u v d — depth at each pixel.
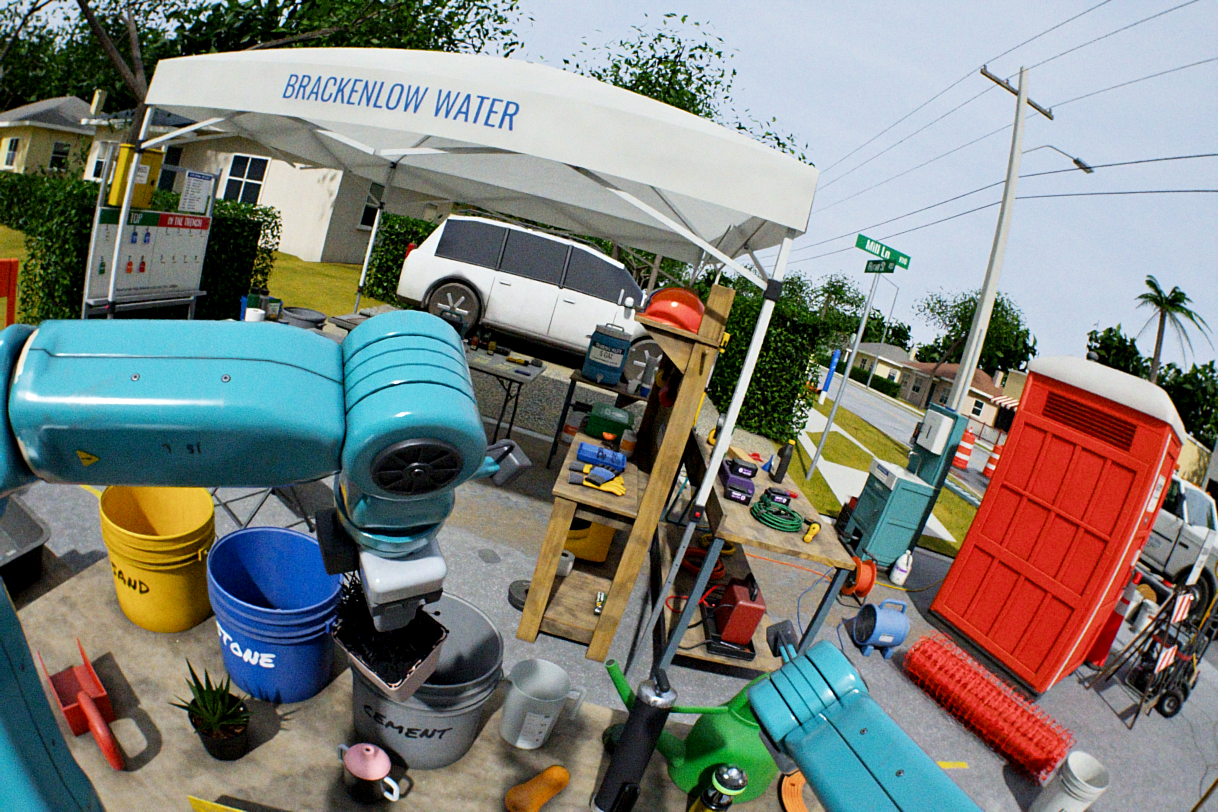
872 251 5.597
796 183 1.671
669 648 2.124
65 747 0.142
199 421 0.167
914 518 4.149
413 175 4.657
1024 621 2.666
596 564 2.904
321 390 0.207
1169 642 2.340
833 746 0.231
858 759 0.212
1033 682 2.426
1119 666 2.620
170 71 1.670
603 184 1.752
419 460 0.220
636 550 2.184
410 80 1.669
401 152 1.746
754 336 1.805
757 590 2.267
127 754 0.453
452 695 0.683
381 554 0.286
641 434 3.368
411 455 0.218
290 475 0.208
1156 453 2.038
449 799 0.679
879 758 0.203
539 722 0.822
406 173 4.693
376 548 0.276
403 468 0.221
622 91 2.345
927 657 2.532
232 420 0.174
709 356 2.019
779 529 2.157
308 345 0.215
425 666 0.497
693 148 1.676
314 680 0.770
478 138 1.689
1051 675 2.331
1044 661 2.410
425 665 0.495
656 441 2.901
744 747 0.781
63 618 0.589
